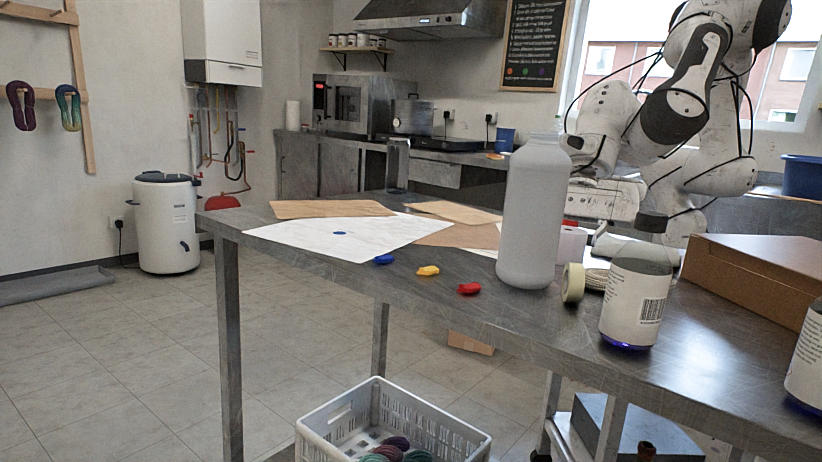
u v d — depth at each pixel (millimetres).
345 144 3238
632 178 818
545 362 525
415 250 824
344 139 3237
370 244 835
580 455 1345
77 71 2677
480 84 3231
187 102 3205
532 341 529
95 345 2140
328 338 2350
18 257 2686
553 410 1511
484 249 861
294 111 3653
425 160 2800
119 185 2997
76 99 2609
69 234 2849
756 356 529
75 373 1927
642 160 872
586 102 878
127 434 1611
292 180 3732
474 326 578
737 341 563
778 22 938
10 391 1793
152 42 2962
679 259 819
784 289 615
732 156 1055
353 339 2358
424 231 946
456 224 1031
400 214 1081
